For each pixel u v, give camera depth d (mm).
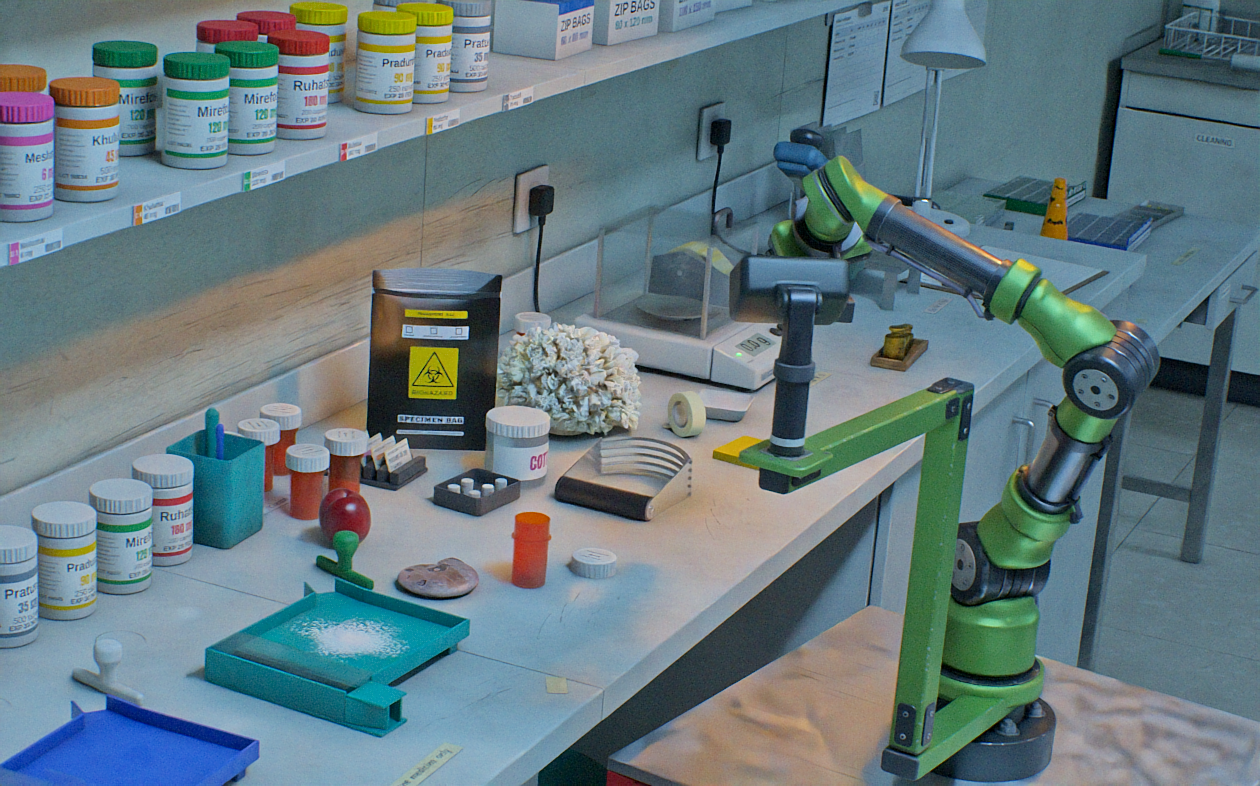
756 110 4111
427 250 3164
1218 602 5037
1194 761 2587
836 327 3538
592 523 2710
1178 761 2585
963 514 3422
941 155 5108
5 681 2209
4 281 2385
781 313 1995
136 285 2592
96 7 2433
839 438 2089
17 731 2114
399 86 2590
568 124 3469
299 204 2859
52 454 2512
